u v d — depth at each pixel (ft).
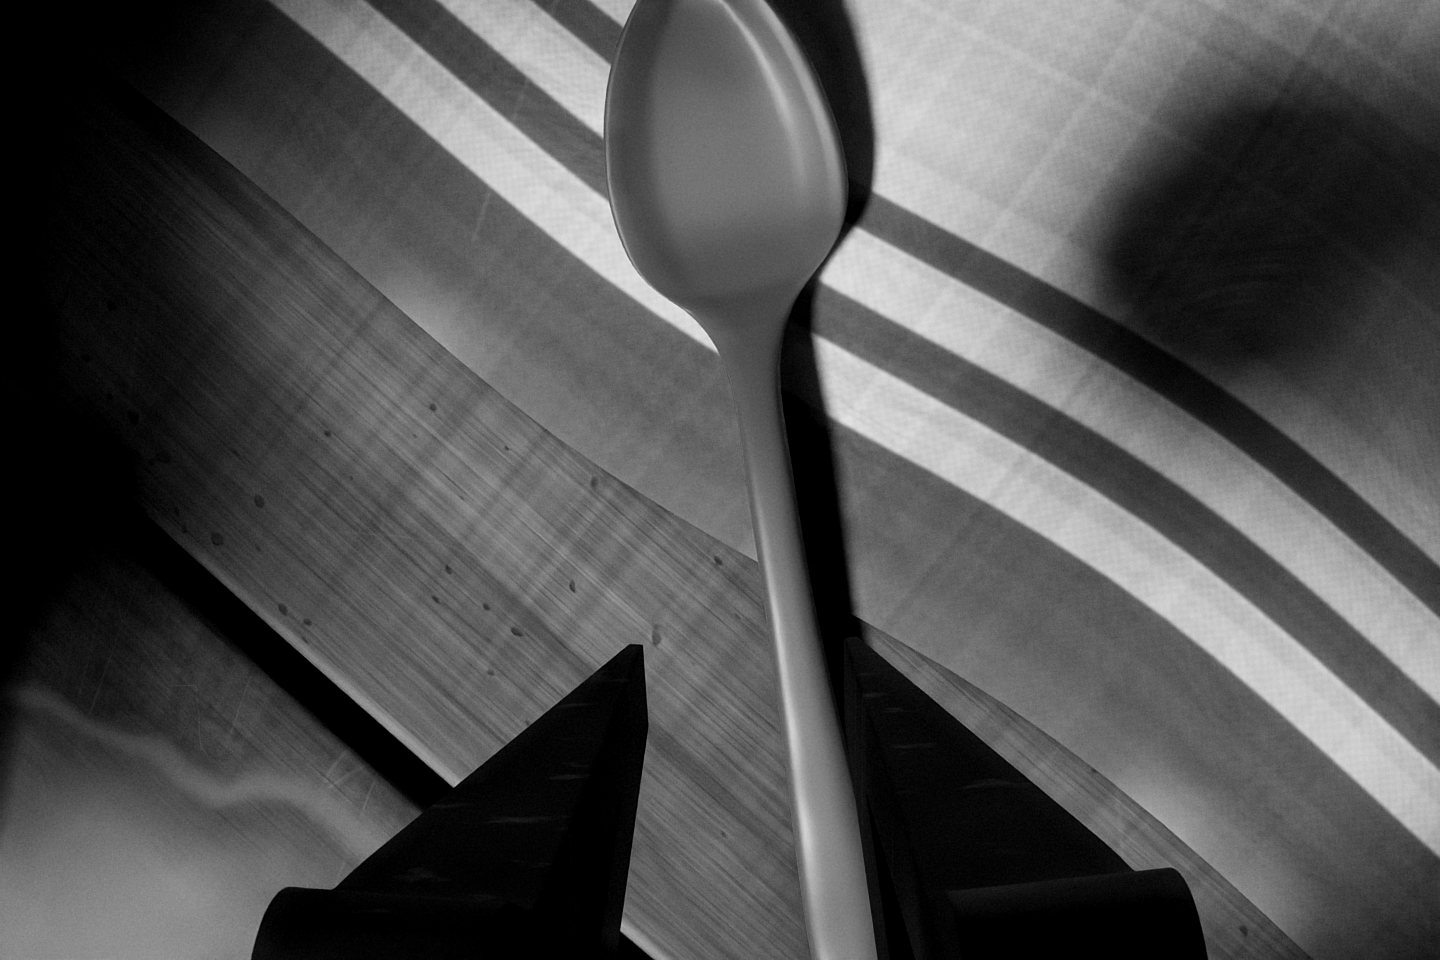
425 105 1.033
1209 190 0.969
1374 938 0.957
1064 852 0.589
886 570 0.996
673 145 0.989
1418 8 0.951
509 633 1.034
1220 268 0.968
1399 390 0.954
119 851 1.070
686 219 0.994
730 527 1.009
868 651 0.730
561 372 1.023
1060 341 0.981
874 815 0.682
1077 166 0.979
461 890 0.585
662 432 1.014
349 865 1.050
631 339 1.016
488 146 1.028
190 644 1.064
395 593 1.044
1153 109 0.973
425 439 1.040
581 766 0.657
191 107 1.056
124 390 1.069
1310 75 0.960
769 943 1.013
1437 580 0.951
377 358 1.044
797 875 1.010
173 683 1.066
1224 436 0.968
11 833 1.084
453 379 1.037
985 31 0.987
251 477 1.057
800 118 0.975
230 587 1.063
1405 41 0.952
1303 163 0.961
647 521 1.021
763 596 0.978
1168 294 0.972
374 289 1.044
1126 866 0.579
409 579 1.042
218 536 1.060
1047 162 0.982
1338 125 0.958
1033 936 0.515
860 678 0.709
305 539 1.052
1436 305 0.951
